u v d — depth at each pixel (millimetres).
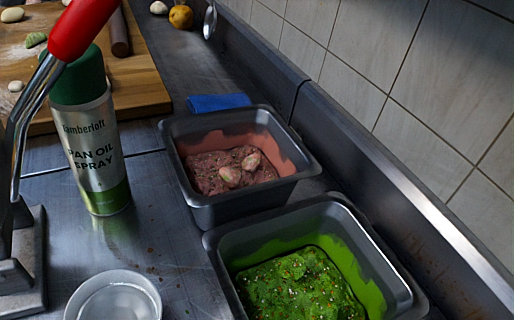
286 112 623
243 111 464
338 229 357
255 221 315
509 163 290
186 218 426
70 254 360
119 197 400
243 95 648
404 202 392
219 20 846
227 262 324
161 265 369
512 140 283
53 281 331
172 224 415
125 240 387
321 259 368
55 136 513
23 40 717
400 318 253
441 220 352
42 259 335
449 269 343
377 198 437
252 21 744
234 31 770
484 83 299
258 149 489
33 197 413
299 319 306
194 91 674
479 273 308
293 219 339
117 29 709
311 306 295
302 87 561
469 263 318
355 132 465
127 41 696
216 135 464
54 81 227
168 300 338
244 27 738
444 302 353
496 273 297
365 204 463
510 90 276
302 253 371
